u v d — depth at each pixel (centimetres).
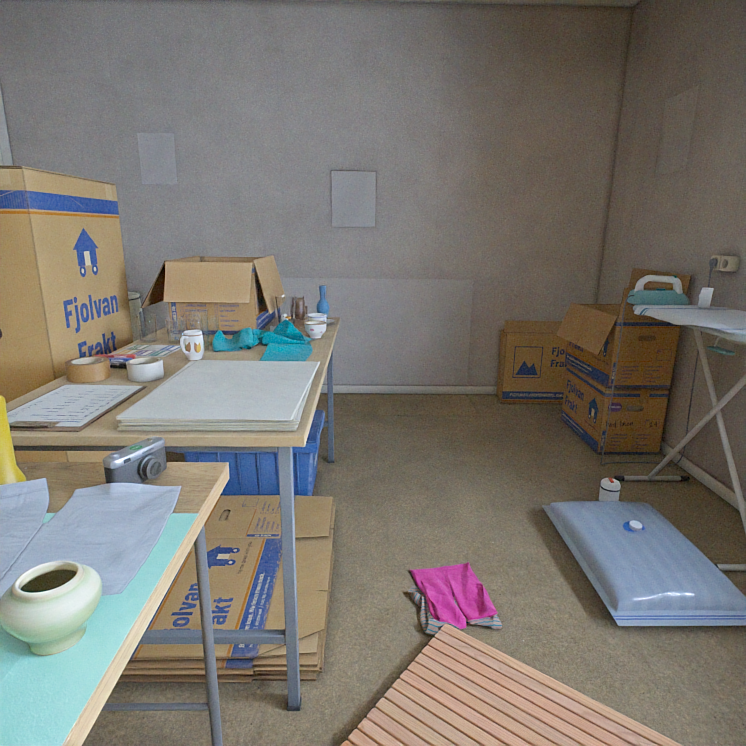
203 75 329.2
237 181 346.0
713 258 239.0
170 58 326.4
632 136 322.6
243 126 337.3
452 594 170.8
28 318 166.0
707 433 250.2
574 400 314.2
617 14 324.0
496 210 353.6
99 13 319.4
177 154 341.1
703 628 159.2
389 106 335.6
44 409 120.2
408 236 357.1
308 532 193.4
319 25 323.0
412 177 347.2
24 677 53.9
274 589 162.4
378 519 217.3
